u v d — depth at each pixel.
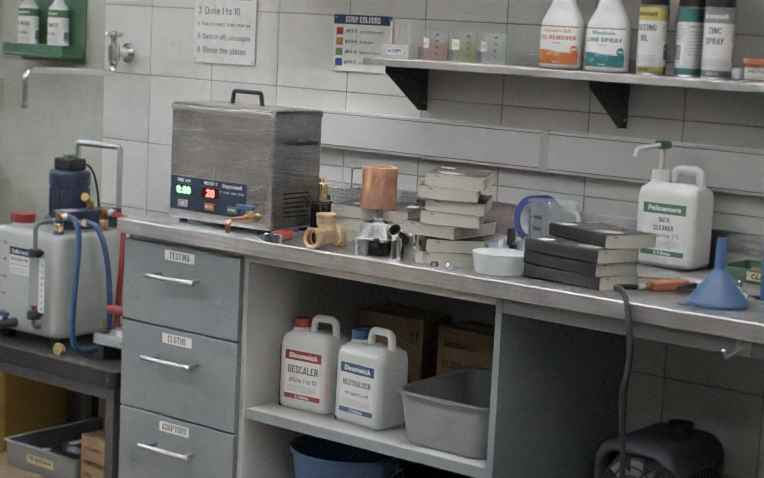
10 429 4.726
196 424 3.809
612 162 3.693
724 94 3.544
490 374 3.710
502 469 3.335
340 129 4.184
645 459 3.364
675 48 3.492
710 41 3.398
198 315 3.767
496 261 3.261
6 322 4.377
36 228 4.293
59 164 4.532
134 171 4.725
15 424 4.738
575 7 3.621
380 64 3.875
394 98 4.109
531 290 3.161
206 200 3.786
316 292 3.894
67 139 4.904
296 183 3.736
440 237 3.370
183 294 3.792
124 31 4.704
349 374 3.624
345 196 3.931
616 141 3.682
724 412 3.605
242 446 3.742
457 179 3.346
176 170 3.842
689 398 3.657
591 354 3.584
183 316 3.798
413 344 3.910
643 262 3.526
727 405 3.599
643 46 3.497
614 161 3.689
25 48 4.854
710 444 3.444
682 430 3.412
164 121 4.631
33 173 5.015
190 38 4.540
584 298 3.088
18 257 4.384
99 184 4.832
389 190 3.616
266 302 3.747
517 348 3.323
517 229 3.811
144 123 4.682
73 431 4.641
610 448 3.373
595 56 3.570
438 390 3.619
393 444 3.483
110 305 4.134
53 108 4.933
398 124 4.066
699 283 3.194
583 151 3.738
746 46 3.502
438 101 4.025
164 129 4.634
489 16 3.910
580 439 3.591
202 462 3.797
